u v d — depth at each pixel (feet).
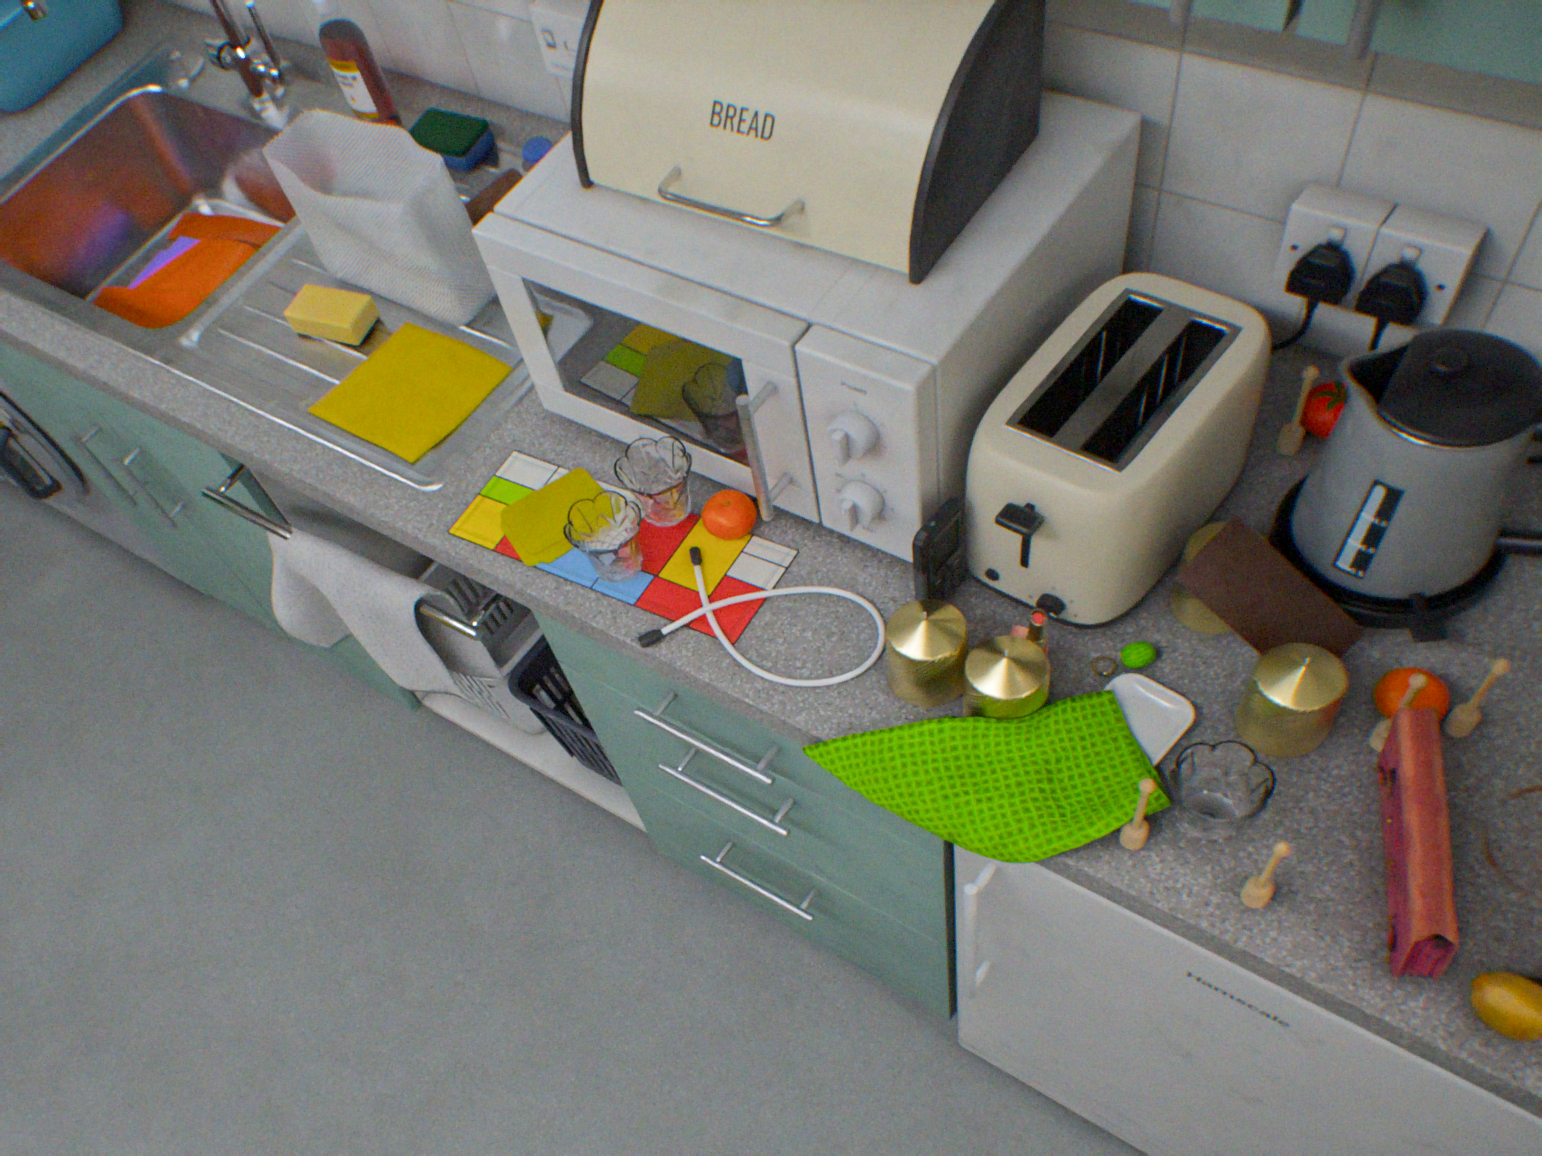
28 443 7.492
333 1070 7.033
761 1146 6.418
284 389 5.258
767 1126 6.457
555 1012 6.945
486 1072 6.864
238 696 8.342
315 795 7.878
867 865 5.019
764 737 4.534
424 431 4.984
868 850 4.868
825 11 3.498
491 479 4.799
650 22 3.718
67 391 6.252
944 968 5.542
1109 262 4.180
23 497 9.584
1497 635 3.784
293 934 7.466
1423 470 3.392
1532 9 2.297
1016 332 3.852
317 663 8.344
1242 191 4.055
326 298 5.292
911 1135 6.307
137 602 8.885
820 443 3.968
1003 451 3.659
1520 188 3.558
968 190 3.629
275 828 7.823
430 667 5.454
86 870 7.944
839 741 4.011
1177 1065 4.679
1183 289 3.805
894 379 3.526
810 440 3.988
